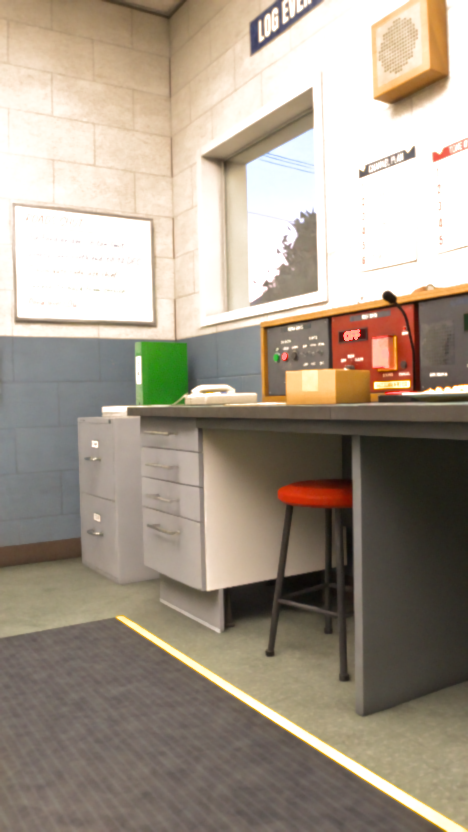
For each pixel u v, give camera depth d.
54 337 3.479
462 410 1.303
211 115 3.428
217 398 2.435
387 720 1.662
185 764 1.478
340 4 2.584
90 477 3.242
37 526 3.439
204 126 3.487
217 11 3.344
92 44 3.560
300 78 2.810
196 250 3.600
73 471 3.535
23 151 3.383
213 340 3.479
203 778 1.420
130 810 1.308
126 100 3.661
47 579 3.104
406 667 1.758
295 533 2.498
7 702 1.806
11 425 3.370
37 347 3.433
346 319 2.273
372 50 2.323
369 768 1.444
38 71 3.415
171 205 3.805
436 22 2.129
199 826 1.253
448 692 1.809
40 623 2.476
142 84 3.707
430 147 2.244
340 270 2.646
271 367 2.645
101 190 3.595
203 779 1.416
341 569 1.944
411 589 1.764
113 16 3.615
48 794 1.366
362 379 1.894
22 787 1.392
